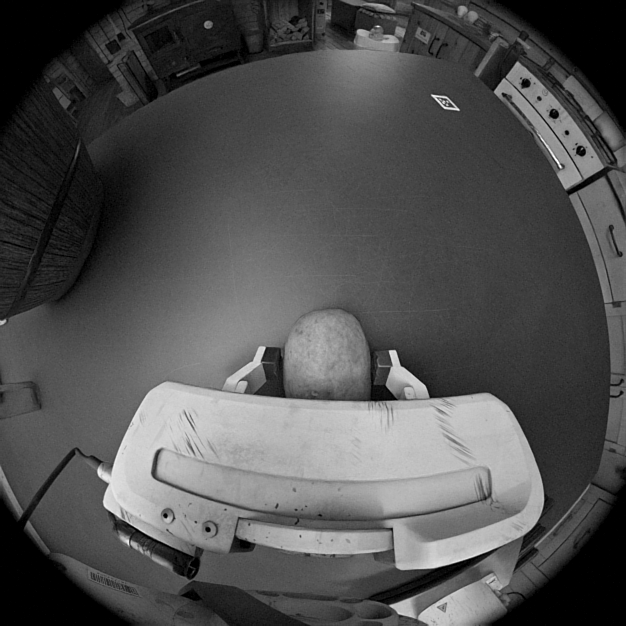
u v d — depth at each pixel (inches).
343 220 7.87
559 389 7.31
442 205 8.05
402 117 8.58
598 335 7.67
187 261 7.65
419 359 7.43
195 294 7.53
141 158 8.19
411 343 7.48
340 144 8.25
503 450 2.33
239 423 3.35
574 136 9.90
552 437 7.01
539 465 6.84
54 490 5.93
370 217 7.90
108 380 7.12
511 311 7.66
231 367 7.32
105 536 5.85
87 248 7.29
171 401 3.63
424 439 2.90
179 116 8.49
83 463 6.53
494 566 4.72
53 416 6.71
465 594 4.00
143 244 7.70
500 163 8.54
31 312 7.26
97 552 5.42
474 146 8.57
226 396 3.85
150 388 7.16
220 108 8.51
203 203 7.89
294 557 6.42
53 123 2.63
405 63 9.44
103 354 7.22
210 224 7.80
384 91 8.83
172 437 2.98
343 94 8.69
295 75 8.88
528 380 7.37
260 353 5.41
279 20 39.71
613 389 12.16
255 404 3.70
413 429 3.09
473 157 8.46
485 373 7.39
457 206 8.07
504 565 4.65
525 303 7.72
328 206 7.92
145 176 8.05
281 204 7.90
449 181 8.20
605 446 11.35
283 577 6.20
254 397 3.87
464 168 8.34
